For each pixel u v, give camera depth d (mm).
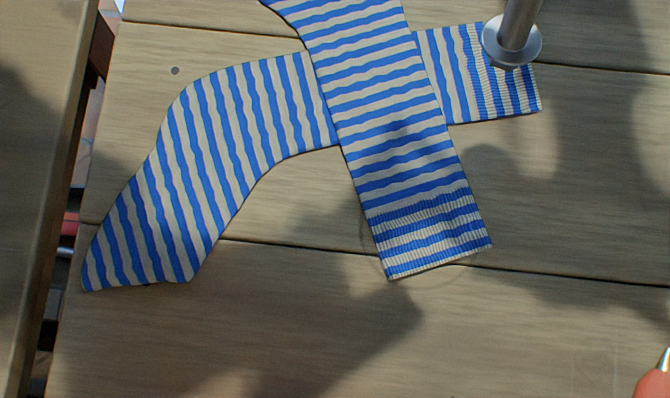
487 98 557
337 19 574
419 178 543
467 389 510
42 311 671
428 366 514
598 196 541
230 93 562
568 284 527
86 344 521
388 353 517
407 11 578
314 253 534
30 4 584
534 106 556
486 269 531
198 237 533
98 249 530
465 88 559
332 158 551
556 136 553
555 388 510
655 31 572
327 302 526
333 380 513
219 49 573
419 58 564
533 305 523
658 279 527
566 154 549
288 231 538
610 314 521
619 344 516
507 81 560
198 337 521
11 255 537
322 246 536
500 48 469
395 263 529
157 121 560
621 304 523
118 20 1550
